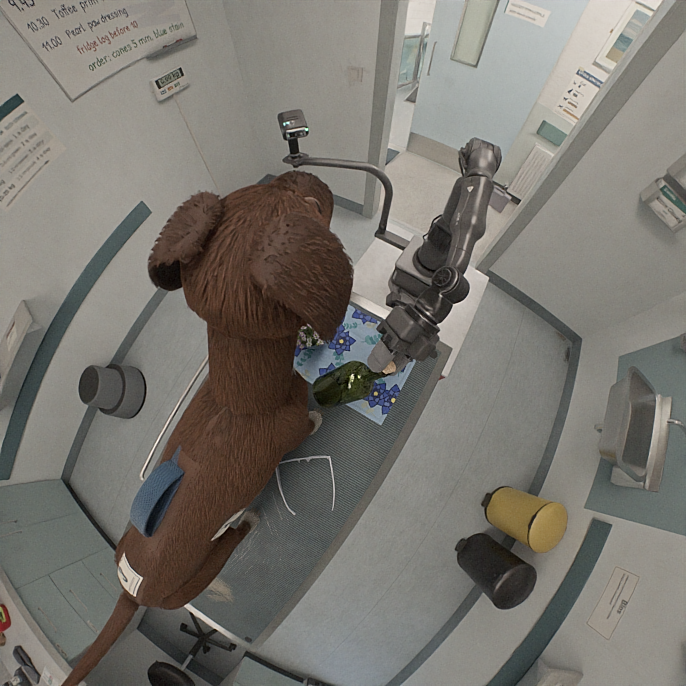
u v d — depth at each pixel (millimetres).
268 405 252
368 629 1094
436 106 1500
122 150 768
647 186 463
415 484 1362
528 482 1333
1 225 426
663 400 617
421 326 360
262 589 511
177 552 210
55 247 732
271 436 272
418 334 364
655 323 785
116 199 924
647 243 635
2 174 335
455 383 1514
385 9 444
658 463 530
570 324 1471
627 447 688
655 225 545
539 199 932
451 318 916
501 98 1128
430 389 658
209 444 226
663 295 721
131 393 1354
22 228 522
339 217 1858
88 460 1351
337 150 1374
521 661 496
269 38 694
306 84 957
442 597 1147
